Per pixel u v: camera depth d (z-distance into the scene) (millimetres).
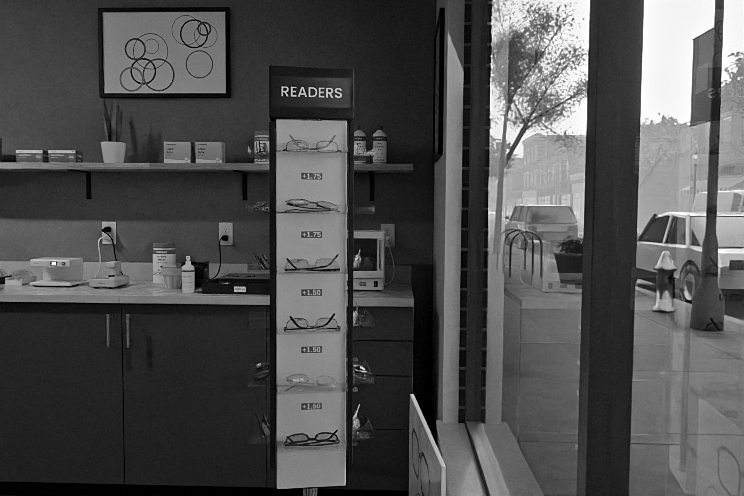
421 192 3241
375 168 3022
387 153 3236
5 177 3316
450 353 2479
